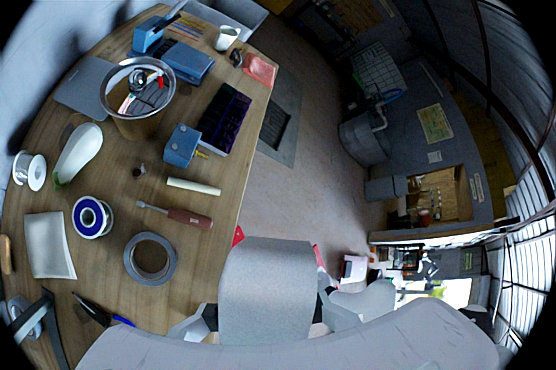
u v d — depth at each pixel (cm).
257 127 54.0
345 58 358.9
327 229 210.1
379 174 312.2
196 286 33.9
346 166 272.2
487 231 106.7
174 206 35.2
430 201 506.7
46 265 11.1
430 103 235.5
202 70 40.8
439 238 176.0
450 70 171.0
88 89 21.8
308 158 211.7
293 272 9.1
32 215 10.8
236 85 52.0
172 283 30.8
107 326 16.4
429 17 112.7
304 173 201.5
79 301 14.9
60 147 18.3
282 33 256.6
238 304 8.1
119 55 27.8
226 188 44.0
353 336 5.0
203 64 41.3
